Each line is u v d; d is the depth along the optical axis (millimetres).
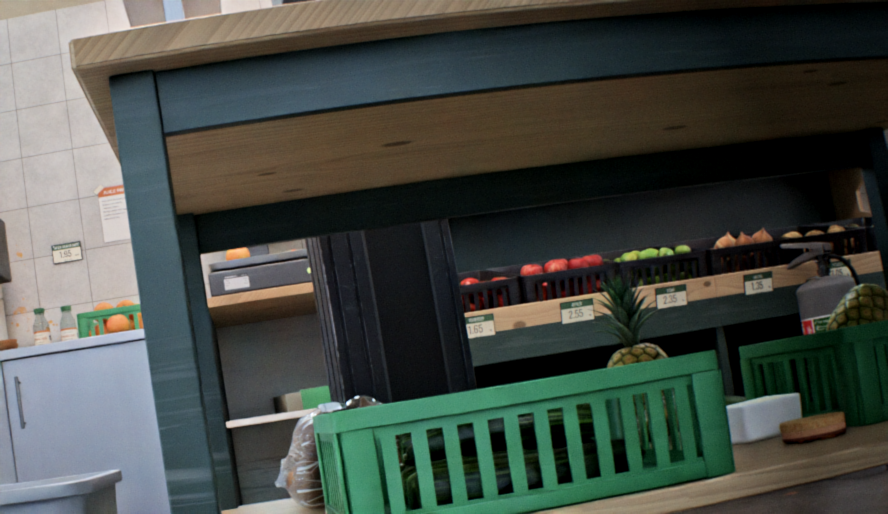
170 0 1161
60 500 960
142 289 910
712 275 2873
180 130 931
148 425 2995
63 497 961
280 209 1582
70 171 3662
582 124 1327
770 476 865
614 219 3520
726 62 907
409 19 887
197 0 1205
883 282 2824
